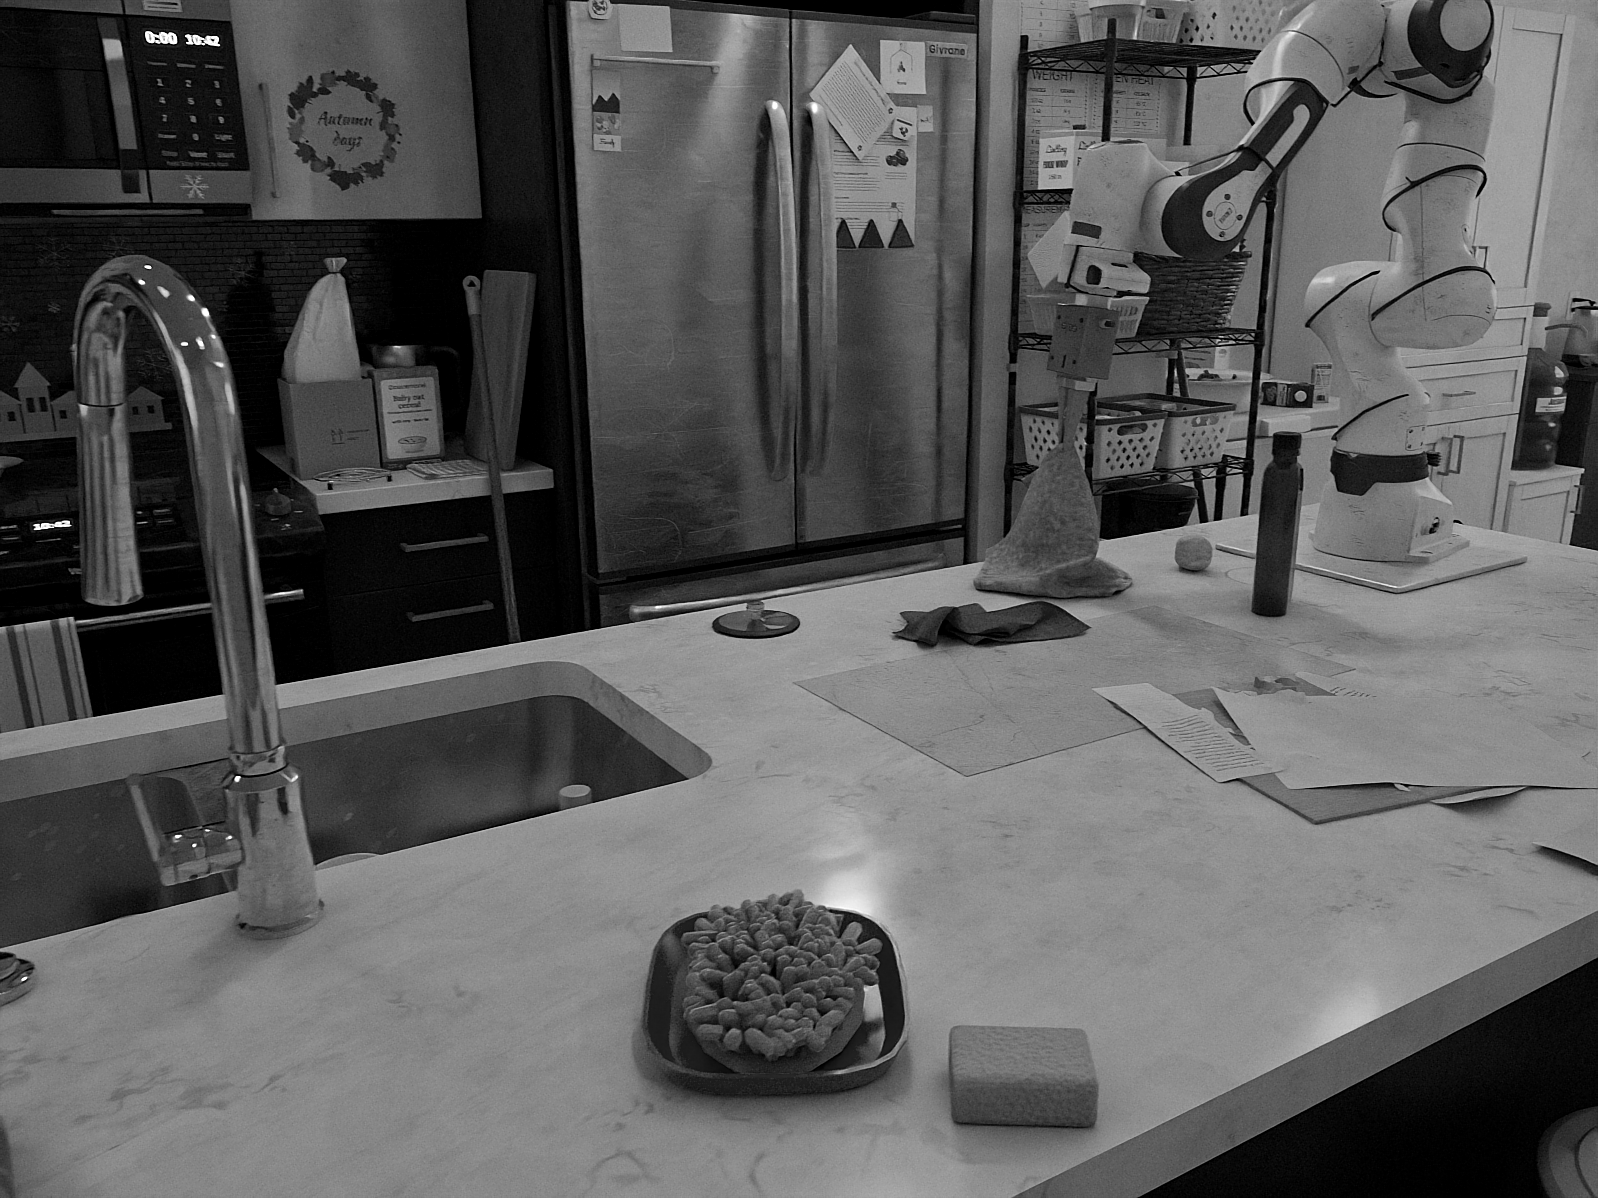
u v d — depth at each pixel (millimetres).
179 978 826
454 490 2489
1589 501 5139
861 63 2587
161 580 2228
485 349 2676
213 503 800
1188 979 814
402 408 2561
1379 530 1762
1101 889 925
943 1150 666
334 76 2493
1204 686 1323
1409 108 1702
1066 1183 654
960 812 1048
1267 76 1613
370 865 970
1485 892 915
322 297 2463
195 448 792
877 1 2874
